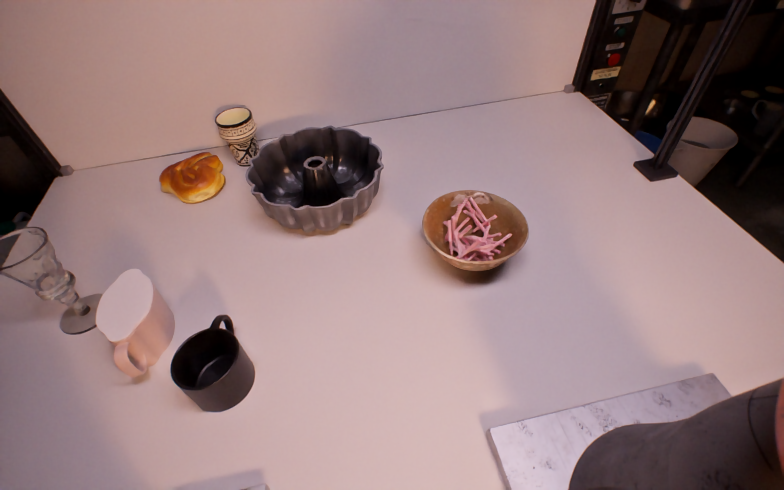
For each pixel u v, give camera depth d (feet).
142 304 1.881
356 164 2.864
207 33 2.705
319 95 3.169
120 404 1.847
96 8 2.484
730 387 1.737
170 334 2.055
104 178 3.090
